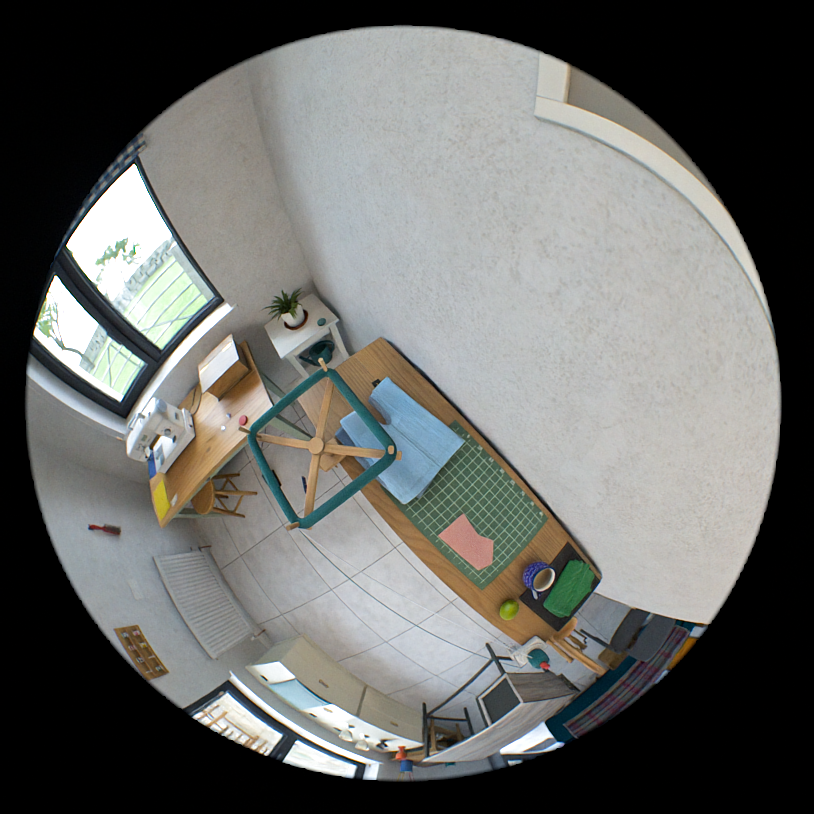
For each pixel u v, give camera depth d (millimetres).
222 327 883
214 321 819
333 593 1095
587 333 200
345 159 249
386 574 1163
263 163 382
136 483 744
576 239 135
